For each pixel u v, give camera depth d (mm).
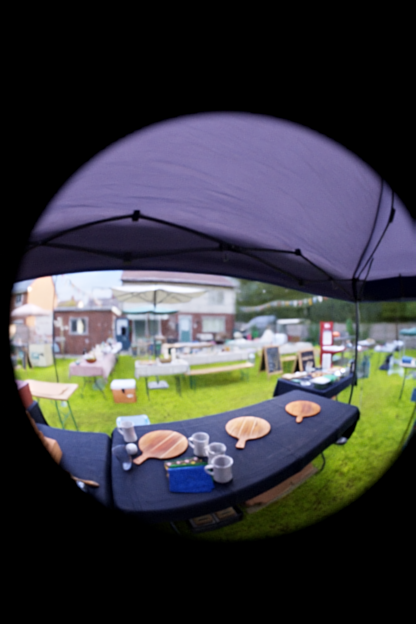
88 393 2845
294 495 898
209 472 609
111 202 509
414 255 725
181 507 401
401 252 832
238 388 4023
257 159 485
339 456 1260
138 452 737
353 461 1083
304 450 765
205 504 440
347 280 1428
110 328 8134
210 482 563
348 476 903
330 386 1751
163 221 655
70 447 536
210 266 835
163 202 616
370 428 1560
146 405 2849
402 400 1809
